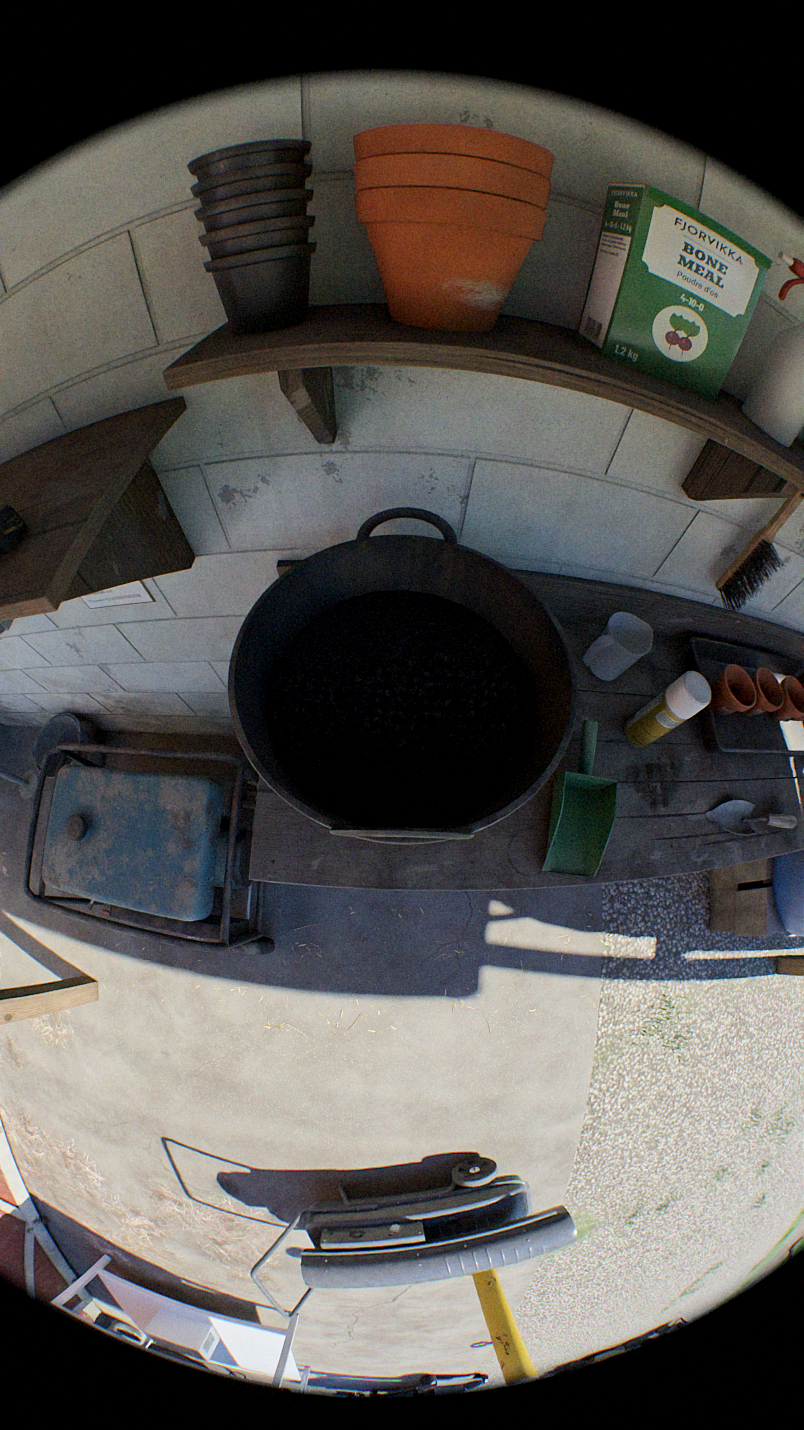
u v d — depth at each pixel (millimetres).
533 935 1335
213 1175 907
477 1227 662
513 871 624
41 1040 1070
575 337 256
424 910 1379
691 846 627
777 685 653
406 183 87
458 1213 702
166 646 979
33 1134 807
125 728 1579
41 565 263
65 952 1254
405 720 546
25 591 253
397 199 103
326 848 639
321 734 539
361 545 545
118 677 1141
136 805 967
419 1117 1073
